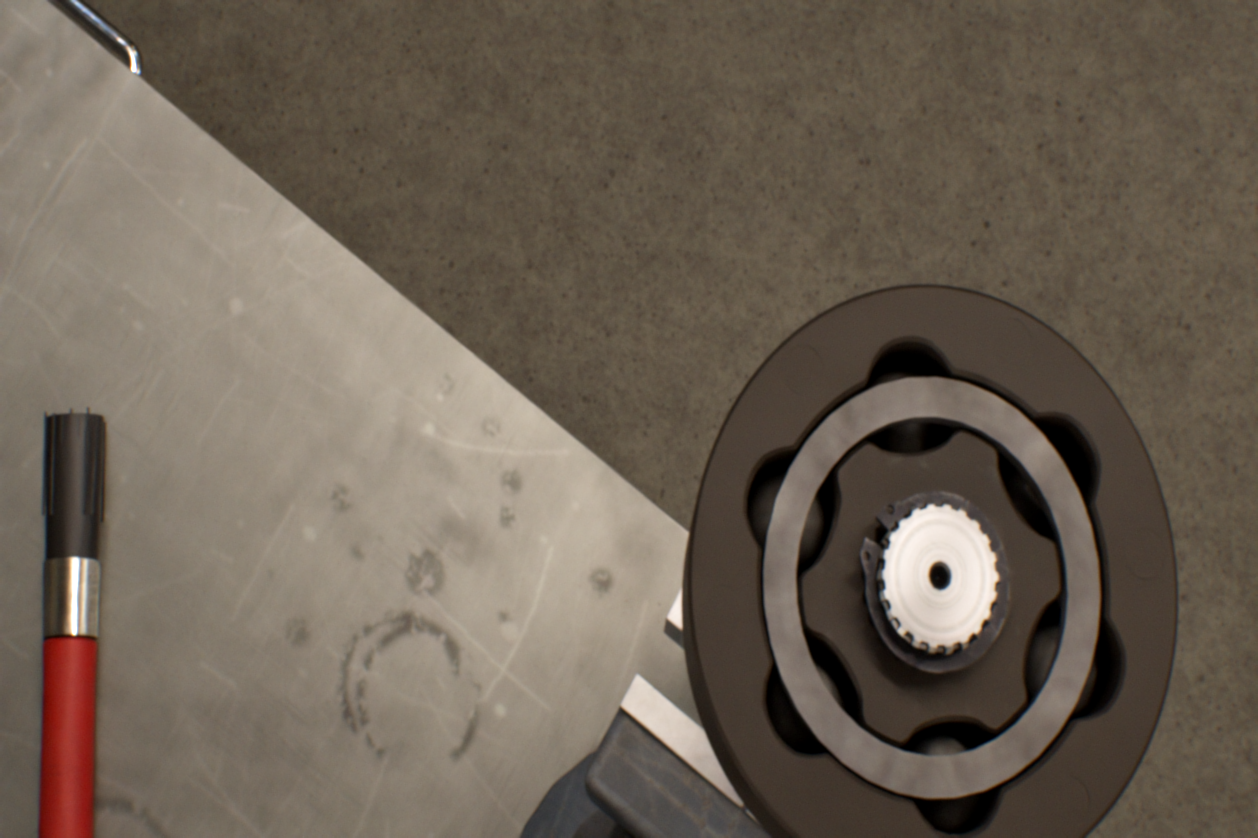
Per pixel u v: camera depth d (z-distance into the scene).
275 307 0.923
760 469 0.399
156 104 0.940
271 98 1.887
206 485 0.908
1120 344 1.850
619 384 1.841
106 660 0.895
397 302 0.924
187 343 0.920
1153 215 1.871
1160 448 1.833
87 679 0.875
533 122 1.884
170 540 0.904
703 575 0.388
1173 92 1.892
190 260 0.927
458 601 0.900
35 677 0.893
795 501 0.393
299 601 0.900
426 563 0.903
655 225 1.867
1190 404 1.840
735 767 0.386
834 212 1.870
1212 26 1.904
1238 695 1.794
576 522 0.906
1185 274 1.861
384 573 0.902
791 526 0.392
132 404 0.915
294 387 0.917
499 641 0.897
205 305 0.923
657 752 0.735
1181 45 1.900
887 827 0.380
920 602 0.379
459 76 1.891
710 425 1.834
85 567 0.879
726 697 0.384
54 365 0.918
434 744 0.889
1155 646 0.386
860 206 1.871
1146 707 0.384
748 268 1.860
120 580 0.901
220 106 1.885
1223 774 1.782
